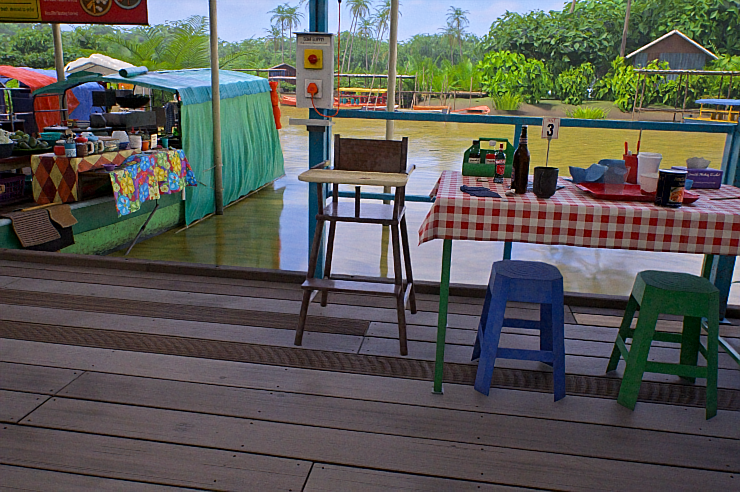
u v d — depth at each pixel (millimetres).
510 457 1843
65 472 1712
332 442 1890
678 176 1922
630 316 2346
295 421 2002
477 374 2241
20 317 2784
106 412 2019
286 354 2496
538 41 46710
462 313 3012
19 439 1852
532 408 2131
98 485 1655
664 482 1750
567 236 1971
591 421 2059
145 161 5538
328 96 2956
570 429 2007
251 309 2978
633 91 40364
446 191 2135
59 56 7140
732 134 2858
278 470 1743
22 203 5243
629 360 2152
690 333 2313
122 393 2142
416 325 2842
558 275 2172
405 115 3077
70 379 2229
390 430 1968
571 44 44651
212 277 3439
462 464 1801
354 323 2842
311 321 2846
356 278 3343
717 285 2967
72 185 4905
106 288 3206
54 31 7061
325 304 3000
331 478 1718
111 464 1746
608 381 2353
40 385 2179
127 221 5724
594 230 1948
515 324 2452
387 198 3201
